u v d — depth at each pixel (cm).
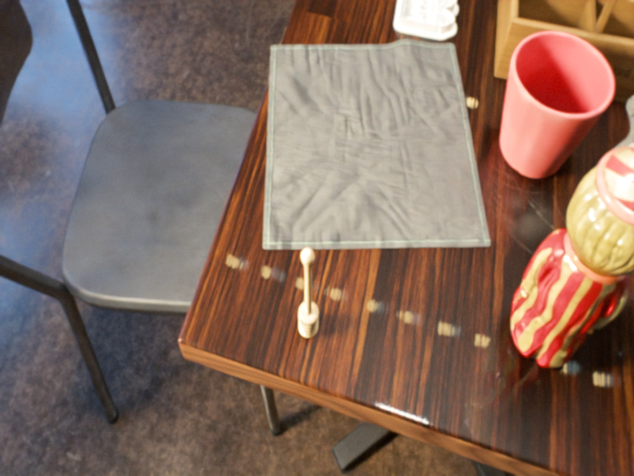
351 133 66.9
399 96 69.8
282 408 130.3
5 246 149.1
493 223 61.5
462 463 125.4
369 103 69.2
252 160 64.9
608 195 38.7
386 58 72.8
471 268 58.8
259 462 124.7
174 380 133.0
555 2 71.3
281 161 64.8
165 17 191.3
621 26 71.4
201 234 97.7
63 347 136.4
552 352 51.4
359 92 70.0
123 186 102.0
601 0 69.8
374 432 124.0
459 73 71.8
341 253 59.4
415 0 77.2
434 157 65.4
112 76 178.2
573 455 50.2
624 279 44.5
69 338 137.5
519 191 63.5
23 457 124.6
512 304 57.0
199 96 174.9
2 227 151.7
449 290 57.6
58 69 179.1
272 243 59.7
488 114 68.8
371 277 58.1
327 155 65.3
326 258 59.1
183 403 130.5
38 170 160.7
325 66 72.0
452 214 61.7
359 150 65.7
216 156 105.6
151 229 98.1
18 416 128.7
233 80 178.3
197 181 103.0
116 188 101.7
